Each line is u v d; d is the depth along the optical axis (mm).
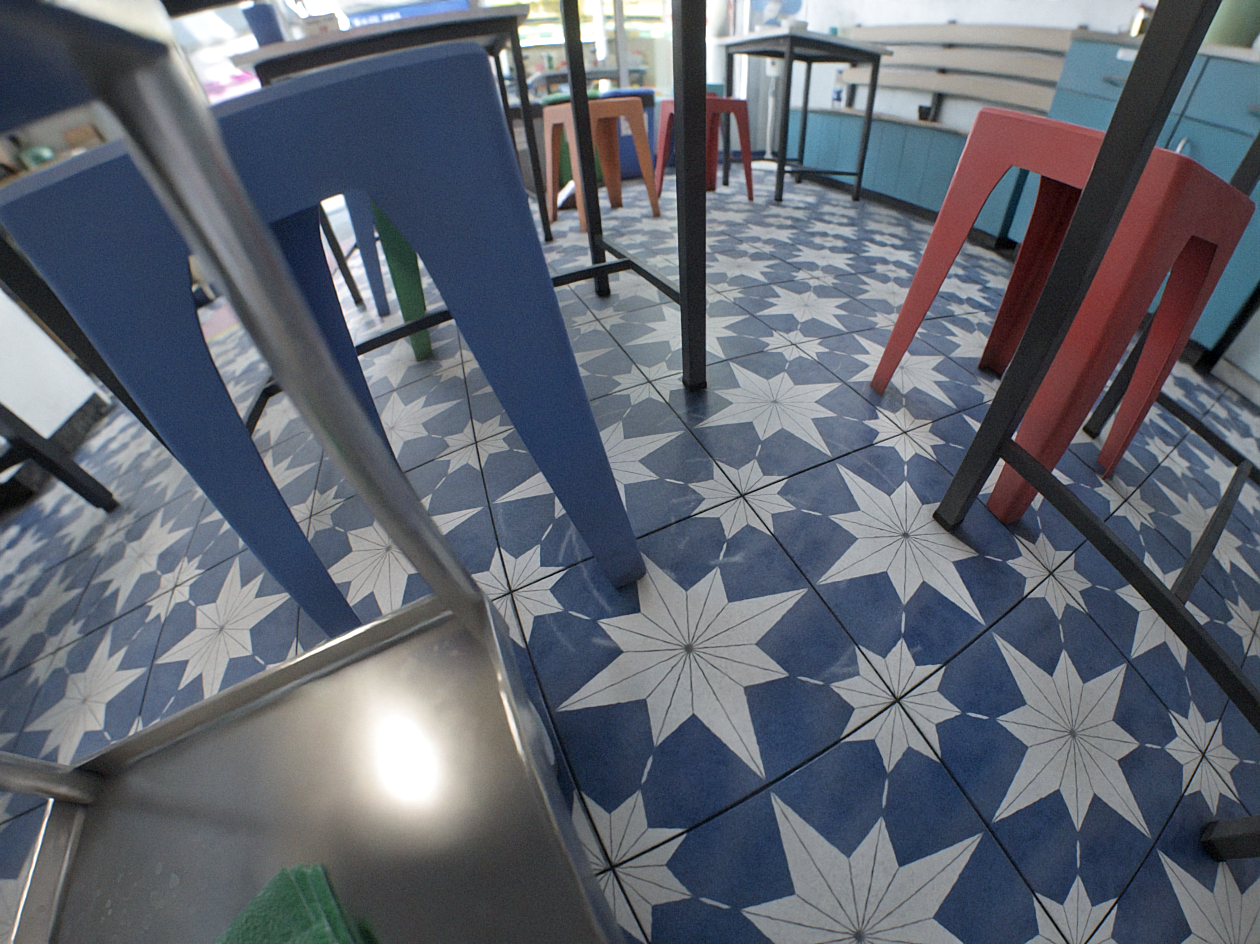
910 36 1415
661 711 390
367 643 252
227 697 206
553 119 1138
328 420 135
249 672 379
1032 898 274
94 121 801
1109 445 596
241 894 151
